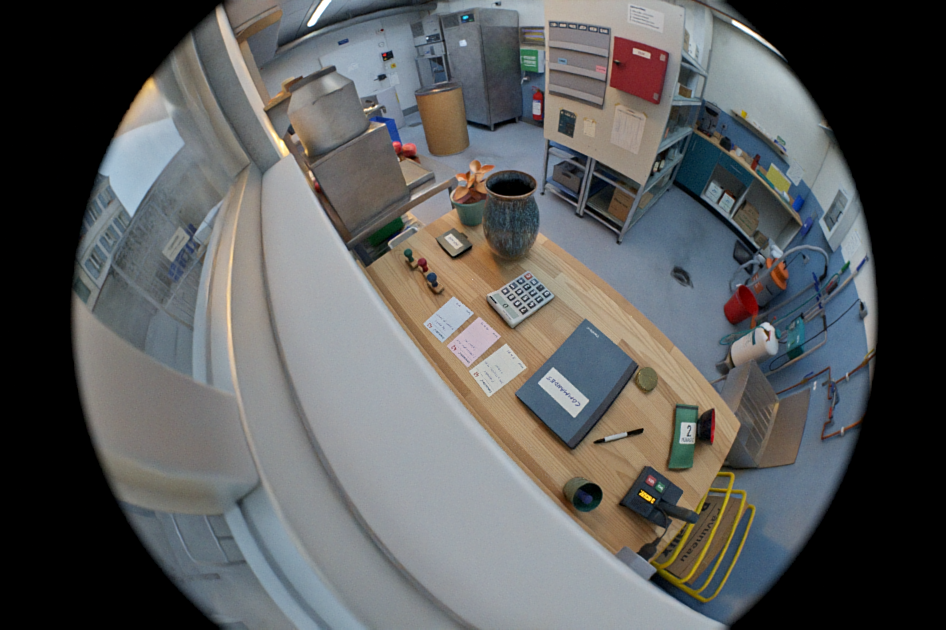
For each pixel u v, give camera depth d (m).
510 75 2.347
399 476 0.090
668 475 0.452
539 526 0.075
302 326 0.131
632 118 0.965
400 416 0.103
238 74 0.140
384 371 0.113
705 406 0.513
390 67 2.919
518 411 0.606
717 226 1.852
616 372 0.595
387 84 3.201
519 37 1.852
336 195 0.736
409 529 0.078
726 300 1.450
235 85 0.141
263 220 0.210
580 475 0.507
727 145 1.202
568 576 0.060
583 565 0.061
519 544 0.072
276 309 0.141
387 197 0.892
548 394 0.595
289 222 0.192
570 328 0.693
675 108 1.239
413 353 0.117
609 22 0.497
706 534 0.445
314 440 0.101
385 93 2.838
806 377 0.434
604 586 0.052
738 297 1.201
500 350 0.686
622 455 0.511
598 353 0.626
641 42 0.494
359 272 0.147
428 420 0.101
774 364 0.853
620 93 0.887
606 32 0.574
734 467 0.698
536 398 0.595
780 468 0.332
